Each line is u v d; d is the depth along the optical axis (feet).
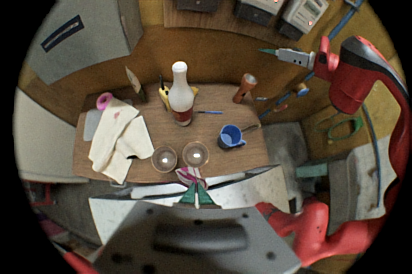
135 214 0.216
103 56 0.597
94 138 1.143
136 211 0.229
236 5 0.696
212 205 0.377
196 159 1.386
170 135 1.458
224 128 1.402
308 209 0.683
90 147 1.096
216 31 1.053
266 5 0.584
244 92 1.555
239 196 1.635
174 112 1.176
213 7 0.656
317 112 4.391
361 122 2.009
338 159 2.449
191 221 0.251
